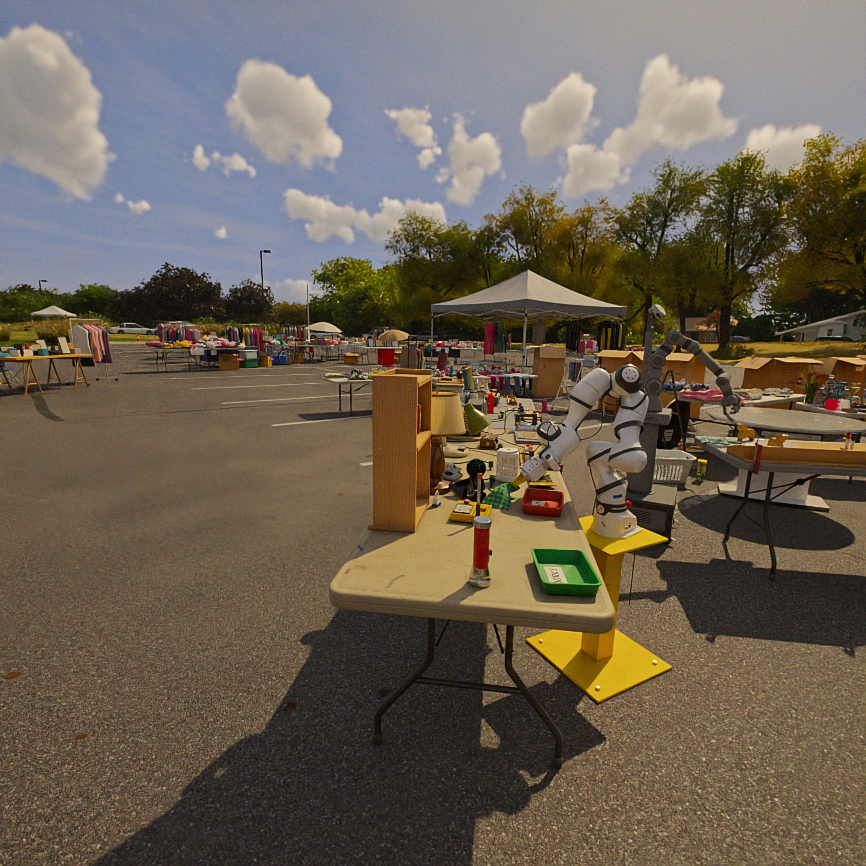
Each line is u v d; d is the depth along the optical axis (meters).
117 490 4.312
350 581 1.354
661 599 2.712
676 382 7.902
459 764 1.644
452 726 1.802
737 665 2.176
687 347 3.349
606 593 1.322
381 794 1.531
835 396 5.393
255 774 1.590
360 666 2.114
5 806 1.466
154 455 5.517
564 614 1.223
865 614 2.608
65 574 2.838
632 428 2.008
